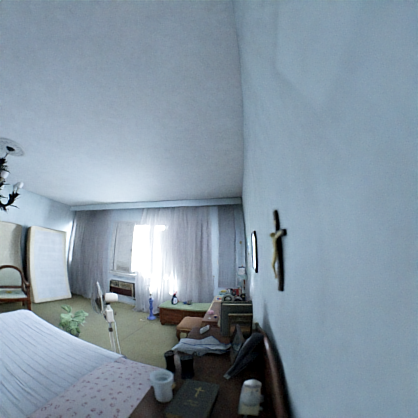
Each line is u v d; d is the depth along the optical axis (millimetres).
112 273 3132
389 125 74
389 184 90
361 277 116
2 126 821
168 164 1925
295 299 293
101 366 477
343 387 56
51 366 356
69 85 679
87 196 3083
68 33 319
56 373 319
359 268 123
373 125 91
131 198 3247
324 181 203
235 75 758
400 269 72
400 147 71
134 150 1595
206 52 591
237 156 1750
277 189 480
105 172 2059
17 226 2182
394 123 69
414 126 53
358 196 133
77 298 2549
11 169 1634
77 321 1292
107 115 1054
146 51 555
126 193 2939
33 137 1112
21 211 2415
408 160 67
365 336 76
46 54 393
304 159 260
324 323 155
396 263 77
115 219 3672
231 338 552
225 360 409
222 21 384
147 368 581
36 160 1536
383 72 54
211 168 2038
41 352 437
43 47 343
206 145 1555
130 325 1843
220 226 3112
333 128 153
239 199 3101
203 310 2017
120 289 2895
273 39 186
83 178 2206
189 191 2865
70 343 653
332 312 147
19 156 1346
